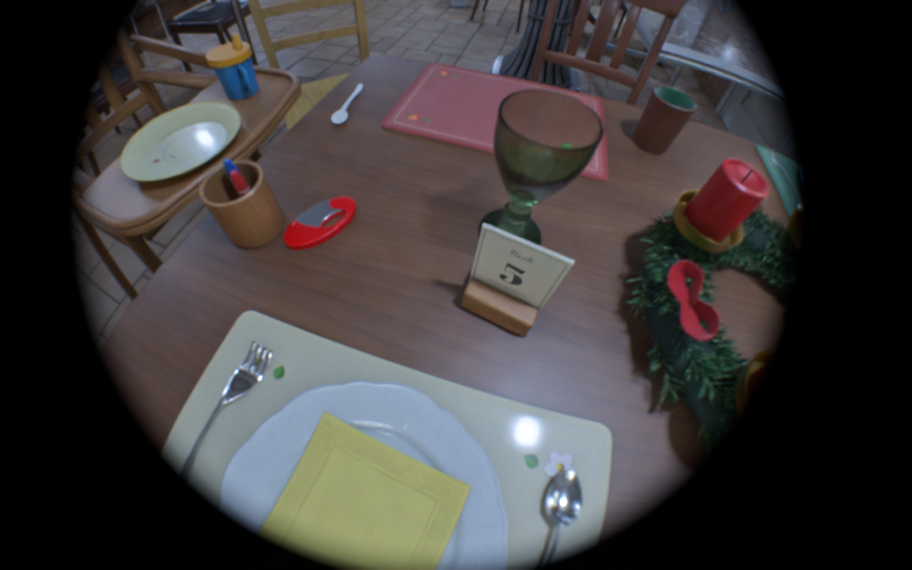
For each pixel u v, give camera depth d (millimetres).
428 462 226
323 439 228
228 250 353
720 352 240
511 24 2932
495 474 211
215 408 230
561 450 237
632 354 294
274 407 250
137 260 1152
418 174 446
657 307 285
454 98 571
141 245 545
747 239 337
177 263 338
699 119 2021
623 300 332
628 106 598
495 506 198
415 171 450
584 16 950
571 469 228
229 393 243
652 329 286
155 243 1213
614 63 988
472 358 290
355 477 215
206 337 288
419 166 457
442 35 2662
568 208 416
